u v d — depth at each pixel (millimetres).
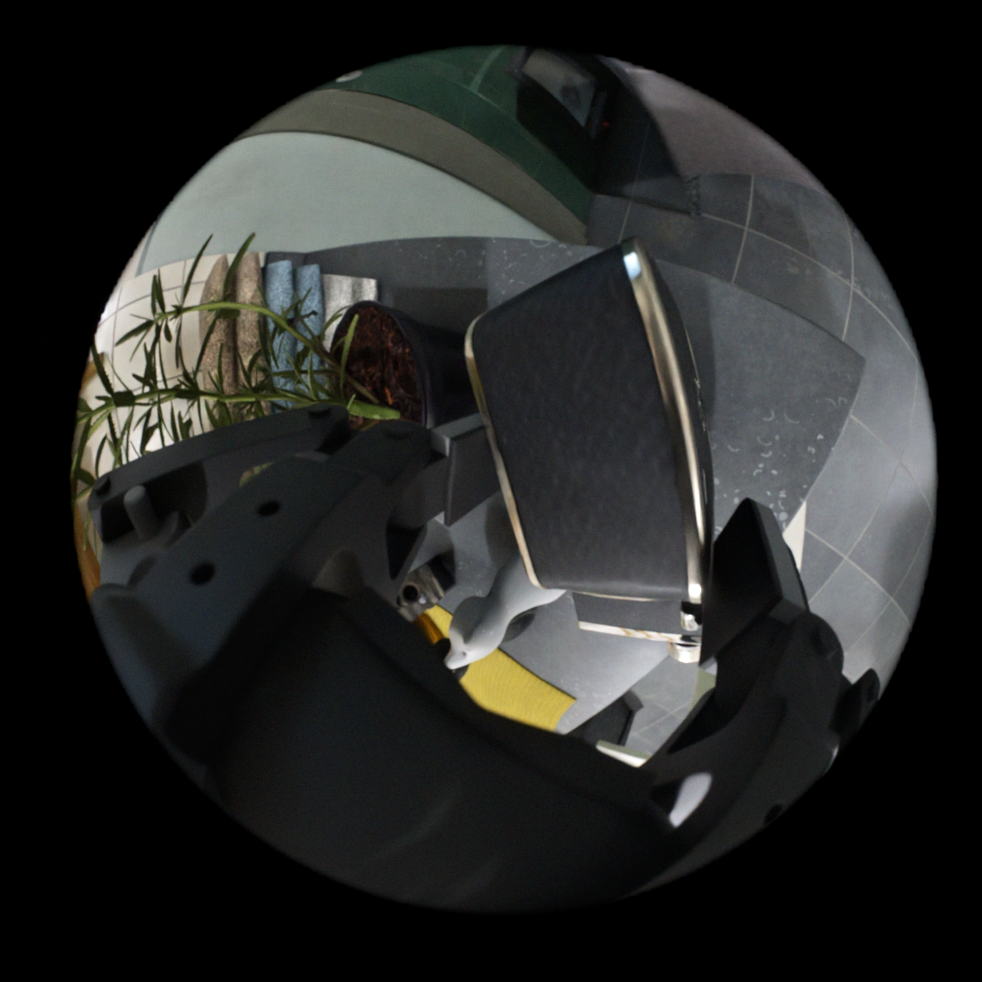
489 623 145
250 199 220
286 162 217
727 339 118
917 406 299
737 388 122
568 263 151
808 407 102
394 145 309
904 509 422
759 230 539
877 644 485
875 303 337
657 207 700
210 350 159
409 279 228
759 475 126
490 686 355
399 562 52
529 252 162
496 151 459
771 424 116
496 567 269
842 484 610
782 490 120
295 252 322
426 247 206
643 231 762
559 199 690
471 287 195
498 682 339
